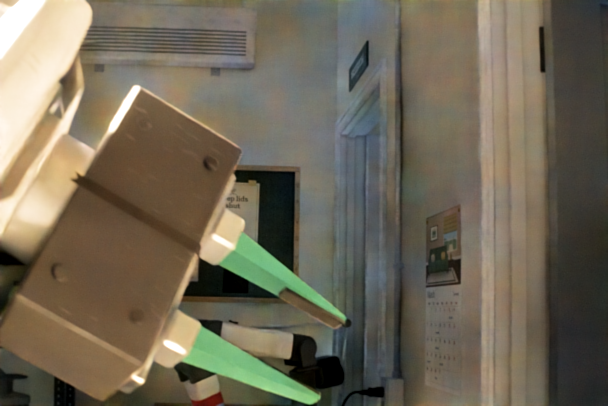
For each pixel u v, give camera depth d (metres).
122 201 0.353
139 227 0.352
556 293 1.616
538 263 1.659
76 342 0.330
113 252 0.342
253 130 3.721
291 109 3.748
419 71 2.295
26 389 3.509
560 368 1.596
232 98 3.726
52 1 0.305
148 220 0.355
